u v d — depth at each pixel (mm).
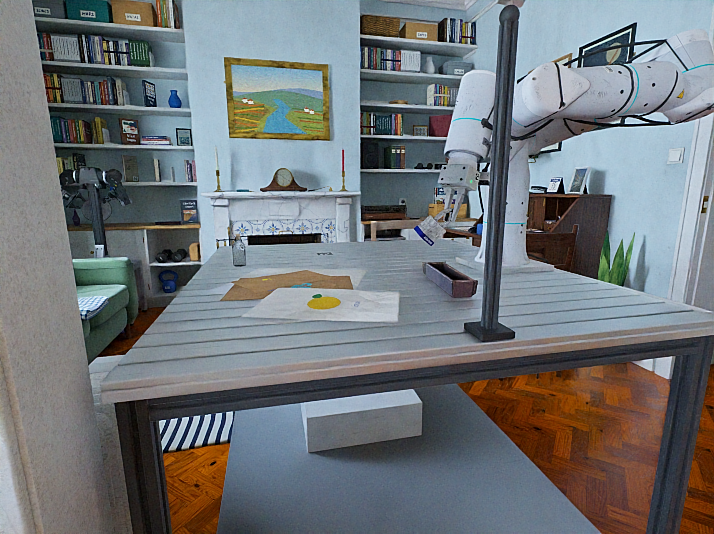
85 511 502
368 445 1286
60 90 3222
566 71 762
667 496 786
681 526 1242
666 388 2098
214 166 3448
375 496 1072
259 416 1453
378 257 1361
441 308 776
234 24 3274
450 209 900
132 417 513
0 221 370
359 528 971
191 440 1660
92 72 3349
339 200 3676
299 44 3424
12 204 389
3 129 381
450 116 4050
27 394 396
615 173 2480
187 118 3677
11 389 377
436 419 1429
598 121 1007
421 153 4297
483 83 866
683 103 841
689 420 746
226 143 3436
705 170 1968
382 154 4194
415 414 1315
